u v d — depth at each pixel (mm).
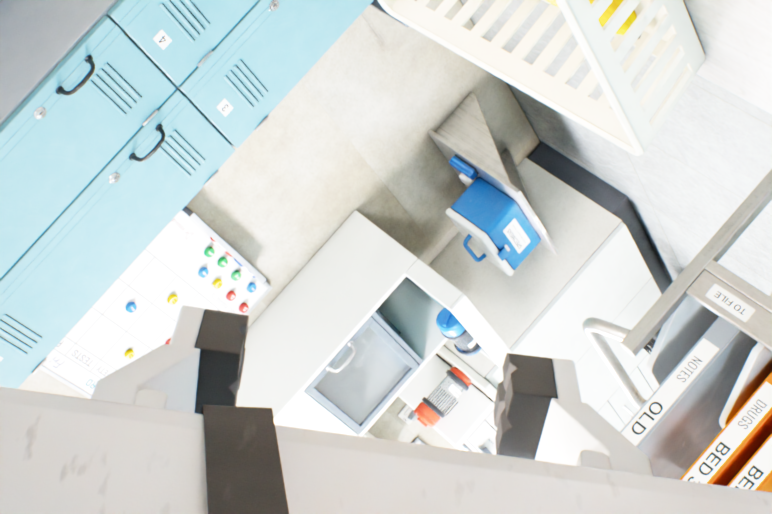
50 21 2916
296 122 4084
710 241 1943
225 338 262
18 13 2976
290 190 4234
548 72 4233
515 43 4238
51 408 220
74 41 2851
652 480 229
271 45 3213
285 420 4297
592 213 4792
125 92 2988
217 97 3186
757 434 1849
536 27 947
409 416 5448
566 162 4939
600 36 771
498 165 4395
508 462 227
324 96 4105
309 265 4476
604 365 5226
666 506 222
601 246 4717
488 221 4400
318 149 4219
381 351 4771
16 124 2838
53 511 200
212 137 3246
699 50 854
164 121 3114
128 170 3121
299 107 4057
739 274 4533
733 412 1908
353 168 4386
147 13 2912
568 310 4781
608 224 4744
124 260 3270
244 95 3240
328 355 4277
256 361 4384
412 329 4759
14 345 3175
